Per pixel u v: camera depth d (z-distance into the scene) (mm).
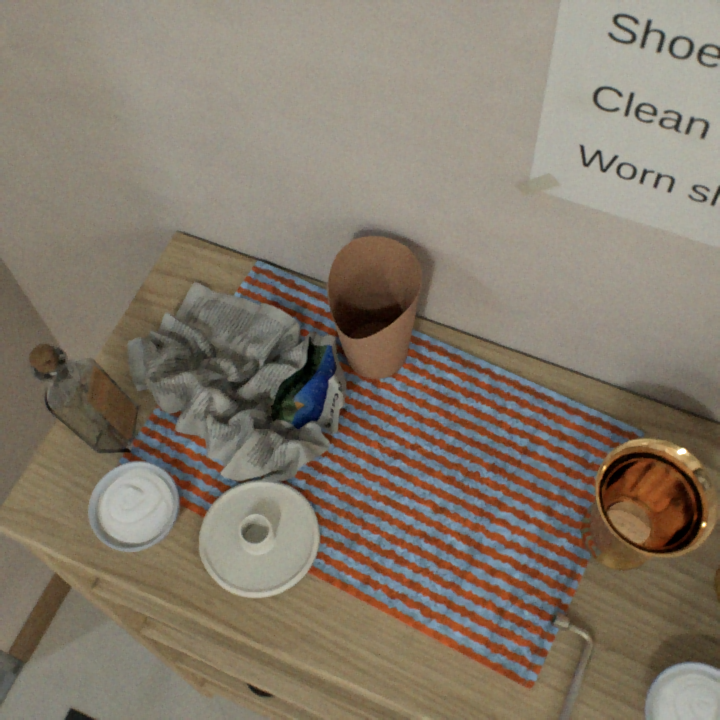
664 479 741
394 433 834
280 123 733
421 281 760
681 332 748
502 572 775
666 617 758
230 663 1164
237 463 794
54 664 1662
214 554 784
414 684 741
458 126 654
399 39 607
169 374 841
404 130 680
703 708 701
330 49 641
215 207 883
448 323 886
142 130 823
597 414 836
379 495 809
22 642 1618
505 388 851
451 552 784
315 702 1140
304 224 843
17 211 1073
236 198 854
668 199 628
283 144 755
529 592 767
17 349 1317
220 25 666
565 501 801
